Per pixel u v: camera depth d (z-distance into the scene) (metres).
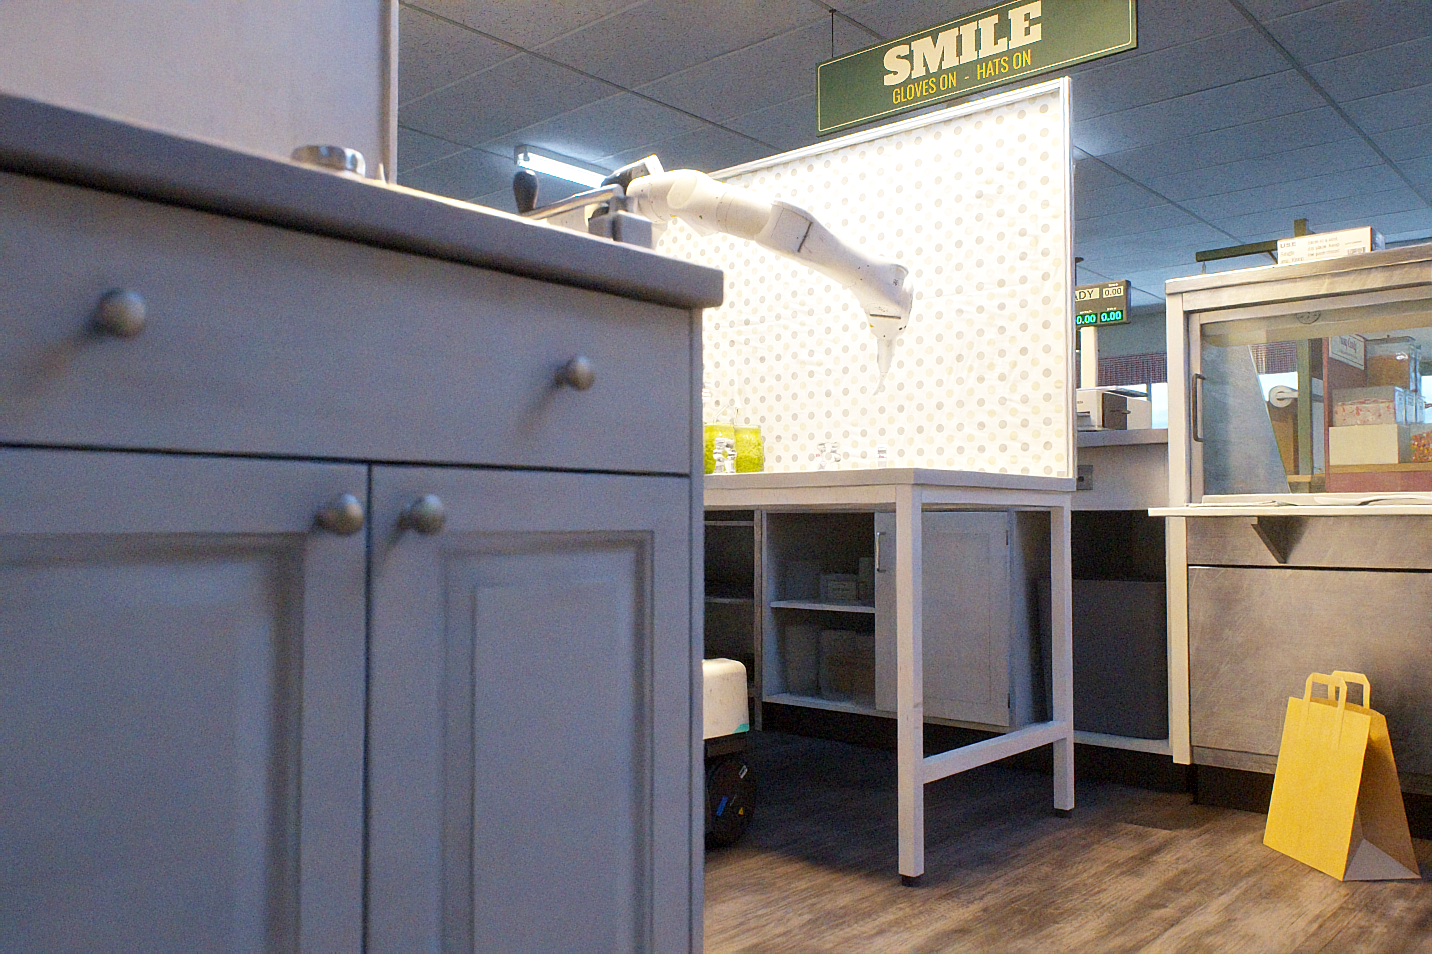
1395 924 1.903
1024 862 2.252
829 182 3.123
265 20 1.441
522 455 0.952
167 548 0.741
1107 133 6.023
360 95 1.539
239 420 0.773
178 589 0.744
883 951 1.784
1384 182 6.889
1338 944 1.813
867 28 4.739
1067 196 2.648
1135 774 2.916
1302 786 2.295
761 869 2.207
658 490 1.071
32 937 0.672
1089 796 2.797
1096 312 3.444
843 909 1.978
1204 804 2.715
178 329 0.744
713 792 2.318
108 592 0.712
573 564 1.000
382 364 0.856
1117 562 3.601
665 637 1.073
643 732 1.055
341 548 0.827
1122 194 7.138
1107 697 2.975
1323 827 2.212
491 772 0.921
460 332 0.909
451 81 5.313
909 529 2.119
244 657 0.774
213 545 0.762
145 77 1.330
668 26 4.726
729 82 5.326
